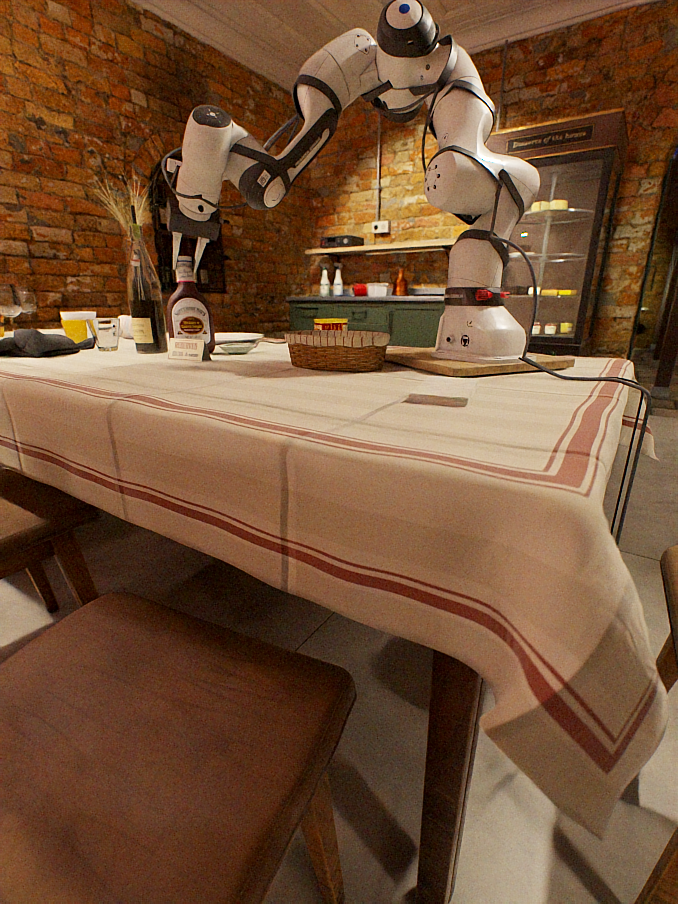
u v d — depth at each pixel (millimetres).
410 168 3629
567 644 300
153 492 619
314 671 543
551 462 400
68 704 507
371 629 1269
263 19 3021
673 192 6643
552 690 298
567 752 302
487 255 884
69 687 527
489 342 868
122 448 634
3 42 2172
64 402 689
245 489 515
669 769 892
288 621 1300
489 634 385
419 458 401
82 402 660
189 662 558
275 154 3759
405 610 435
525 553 337
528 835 783
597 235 2481
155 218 2981
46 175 2421
